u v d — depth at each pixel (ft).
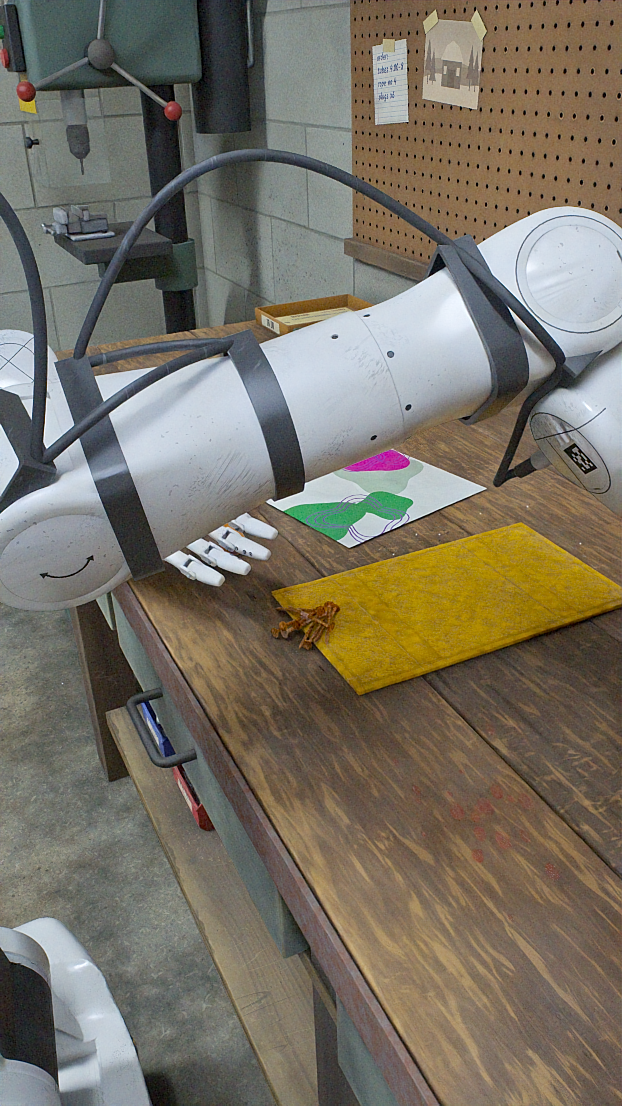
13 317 7.950
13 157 7.410
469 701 2.348
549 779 2.091
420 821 1.989
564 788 2.064
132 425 1.471
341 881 1.853
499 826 1.969
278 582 2.898
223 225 7.799
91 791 6.254
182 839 5.049
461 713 2.313
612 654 2.505
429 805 2.030
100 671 5.894
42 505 1.384
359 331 1.558
